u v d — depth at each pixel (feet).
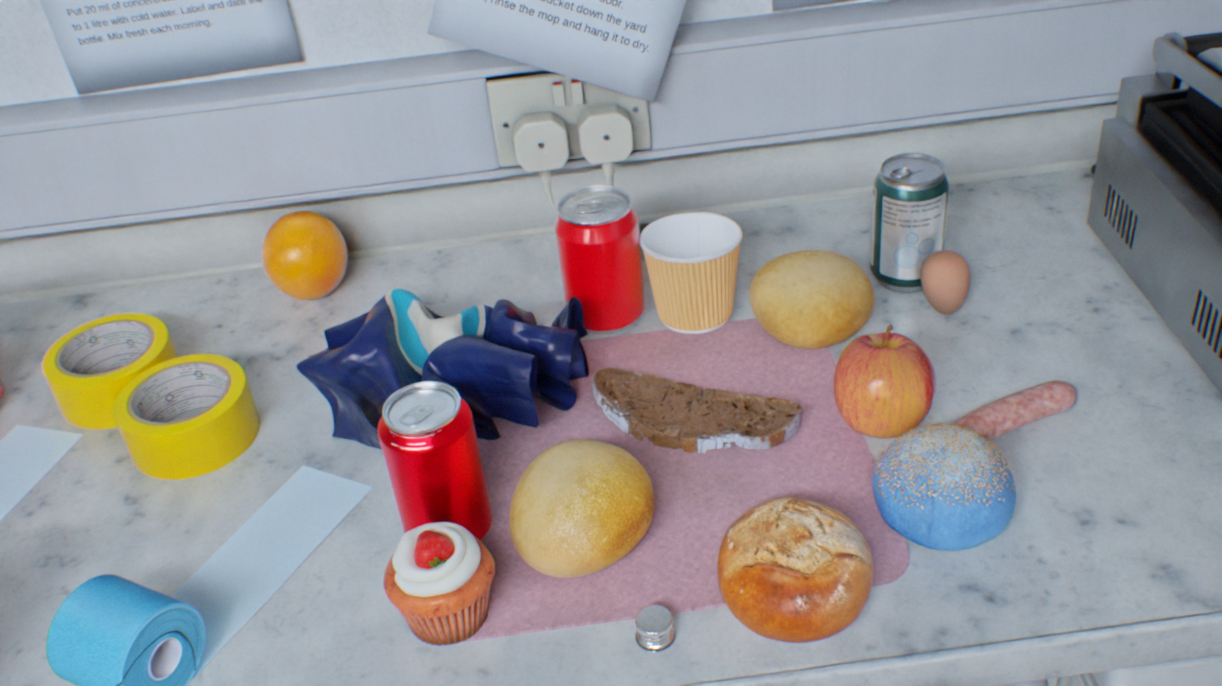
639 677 2.661
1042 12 3.756
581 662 2.707
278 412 3.508
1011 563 2.831
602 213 3.498
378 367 3.292
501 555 2.971
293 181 3.830
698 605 2.795
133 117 3.651
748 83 3.794
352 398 3.394
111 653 2.566
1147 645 2.680
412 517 2.882
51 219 3.822
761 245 3.999
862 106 3.878
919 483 2.817
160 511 3.215
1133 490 2.984
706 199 4.166
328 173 3.826
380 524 3.108
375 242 4.133
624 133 3.739
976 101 3.908
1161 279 3.381
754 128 3.884
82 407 3.468
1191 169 3.340
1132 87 3.632
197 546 3.099
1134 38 3.837
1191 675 2.793
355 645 2.799
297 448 3.374
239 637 2.847
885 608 2.757
